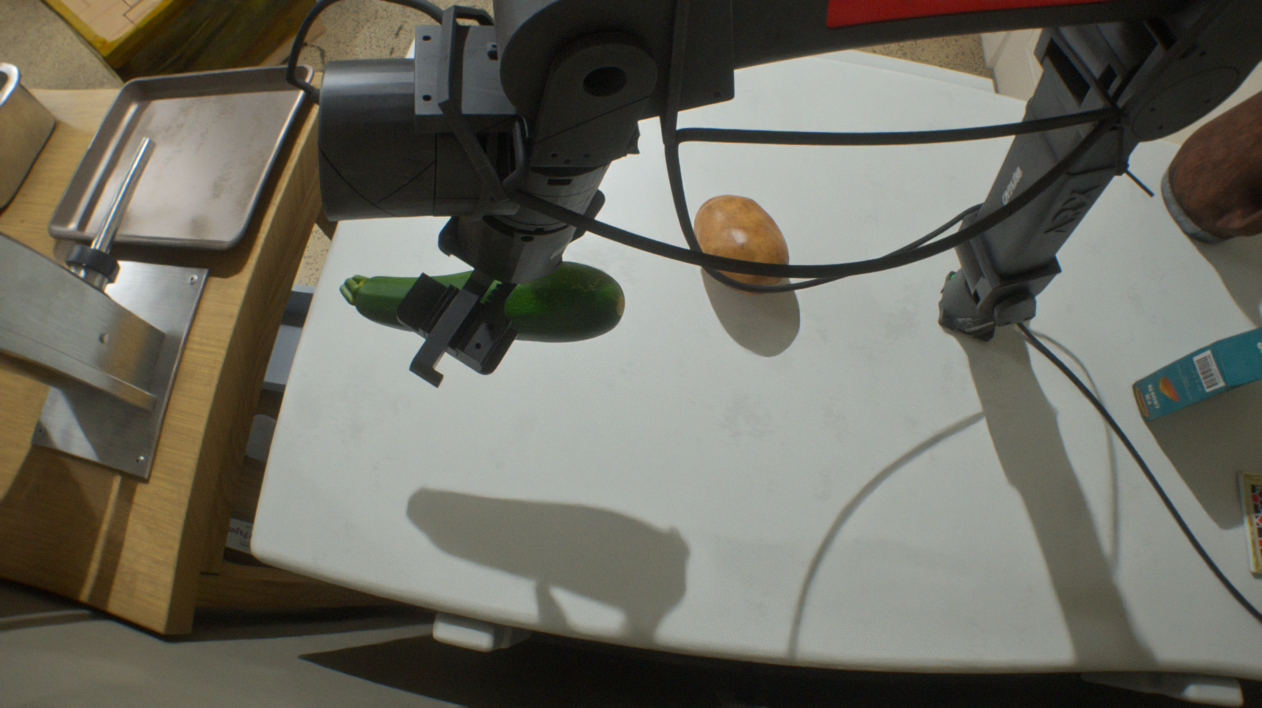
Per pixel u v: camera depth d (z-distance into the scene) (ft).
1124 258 1.956
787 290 1.371
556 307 1.287
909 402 1.816
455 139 0.712
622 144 0.699
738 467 1.772
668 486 1.760
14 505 1.660
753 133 0.707
